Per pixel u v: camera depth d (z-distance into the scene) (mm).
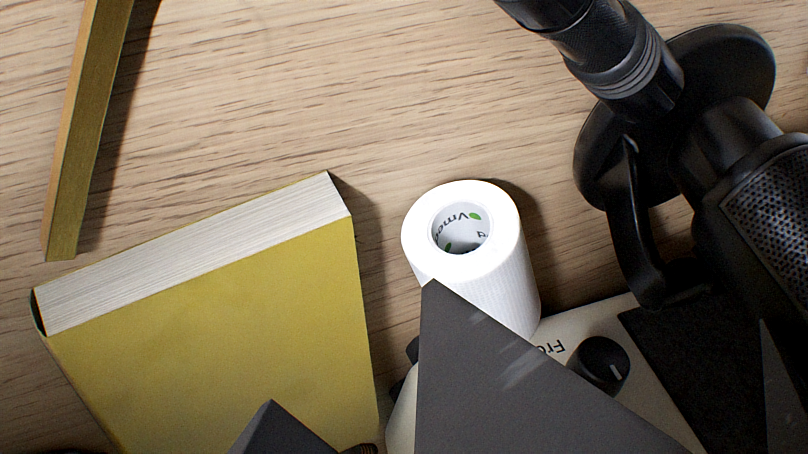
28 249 309
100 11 242
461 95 350
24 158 280
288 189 343
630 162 391
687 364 468
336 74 314
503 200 373
